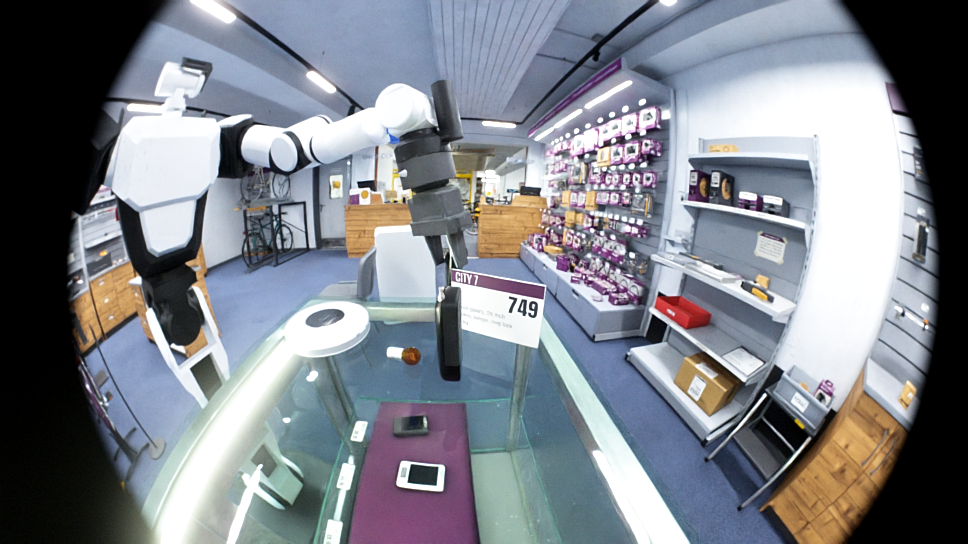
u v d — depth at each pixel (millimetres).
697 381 1142
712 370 1119
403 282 2129
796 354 695
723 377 1040
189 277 235
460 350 266
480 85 2489
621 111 2126
